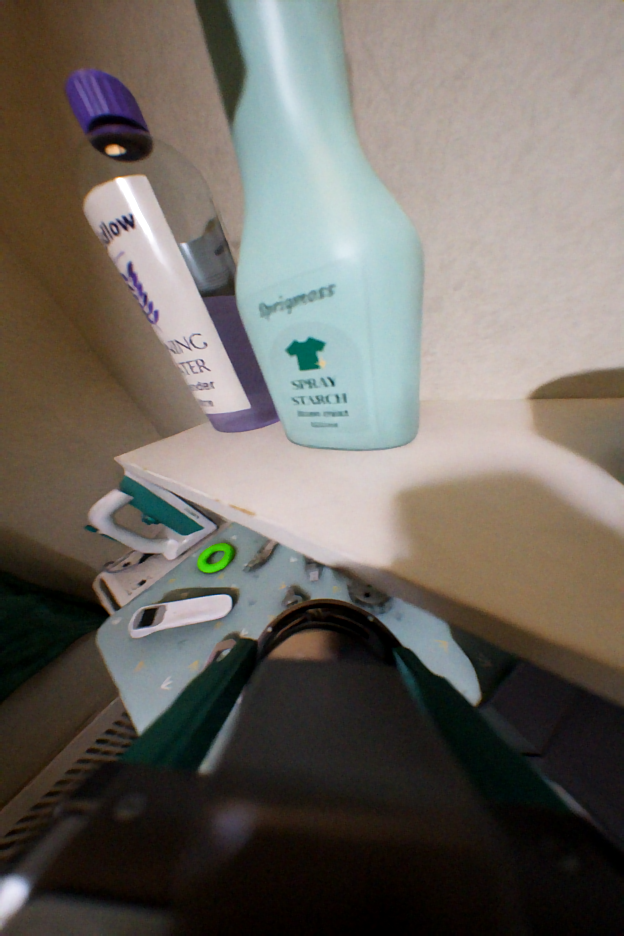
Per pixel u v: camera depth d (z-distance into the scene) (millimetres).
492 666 250
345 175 73
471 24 96
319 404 122
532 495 81
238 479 131
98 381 551
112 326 416
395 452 127
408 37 105
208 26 66
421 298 95
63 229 316
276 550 449
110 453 595
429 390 198
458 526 75
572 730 130
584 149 100
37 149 253
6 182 316
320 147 73
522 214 118
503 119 105
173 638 334
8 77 217
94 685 669
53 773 592
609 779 115
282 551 444
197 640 326
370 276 81
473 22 95
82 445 550
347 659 113
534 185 112
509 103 102
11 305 435
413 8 100
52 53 185
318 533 83
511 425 131
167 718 71
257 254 93
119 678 301
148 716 262
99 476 586
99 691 682
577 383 147
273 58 65
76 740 622
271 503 104
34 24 179
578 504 74
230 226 198
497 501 81
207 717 74
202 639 326
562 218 113
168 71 155
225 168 173
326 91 68
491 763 59
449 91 108
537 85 97
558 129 100
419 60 107
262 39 63
